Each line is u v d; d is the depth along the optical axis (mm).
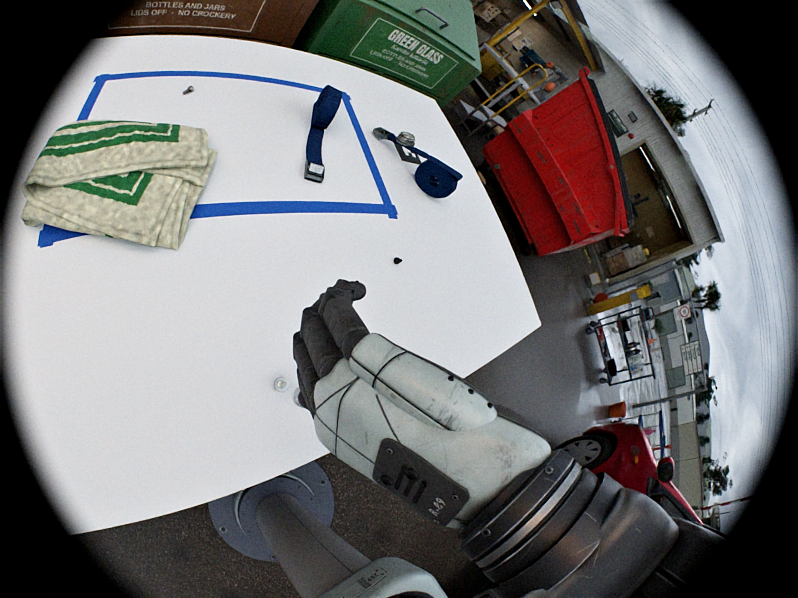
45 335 119
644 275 5185
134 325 193
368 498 1027
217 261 268
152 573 389
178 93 267
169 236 227
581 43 3753
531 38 5440
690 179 3886
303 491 774
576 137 1976
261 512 622
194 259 251
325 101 369
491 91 4357
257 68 377
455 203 606
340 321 124
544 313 2636
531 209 2504
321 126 410
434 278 475
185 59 280
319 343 135
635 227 8406
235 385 244
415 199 517
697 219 4005
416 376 102
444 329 451
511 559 61
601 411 3185
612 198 1902
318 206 374
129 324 190
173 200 233
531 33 5358
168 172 227
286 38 568
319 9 569
